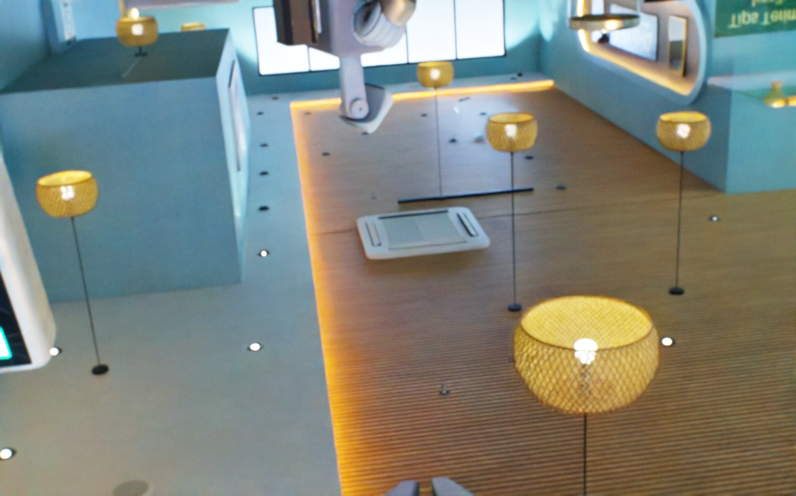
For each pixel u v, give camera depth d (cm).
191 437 483.4
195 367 557.0
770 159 822.9
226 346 581.2
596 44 1125.4
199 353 574.2
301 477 444.0
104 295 665.9
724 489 428.1
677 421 484.4
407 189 894.5
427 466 459.5
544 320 337.2
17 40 681.6
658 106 958.4
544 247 729.2
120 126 629.5
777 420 479.5
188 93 628.3
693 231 744.2
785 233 728.4
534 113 1165.1
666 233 742.5
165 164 641.6
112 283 663.8
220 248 665.9
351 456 471.2
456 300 644.2
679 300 623.0
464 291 657.9
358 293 665.5
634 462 452.1
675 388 515.6
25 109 617.9
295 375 540.2
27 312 41.5
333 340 598.0
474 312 624.0
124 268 661.4
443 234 755.7
